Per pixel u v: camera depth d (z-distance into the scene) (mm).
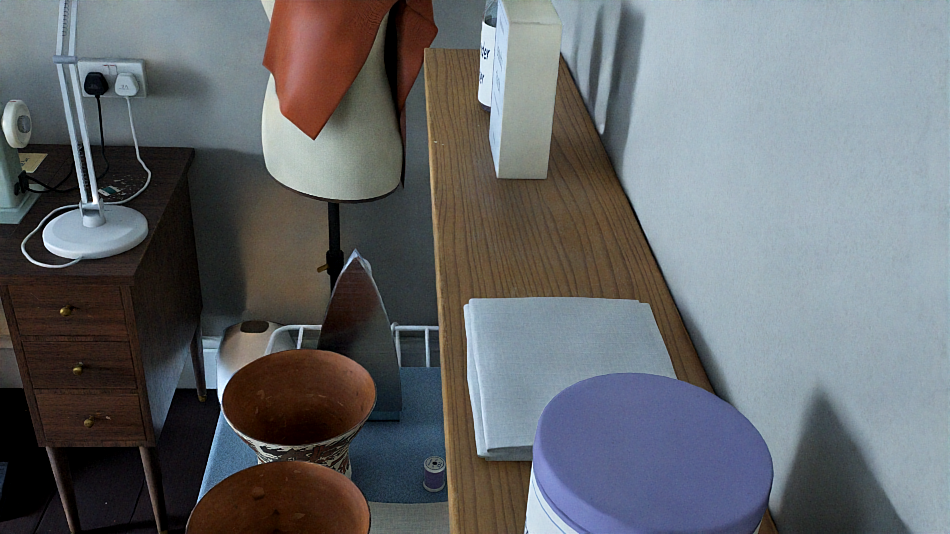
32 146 2215
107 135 2257
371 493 1138
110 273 1753
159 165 2164
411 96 2255
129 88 2138
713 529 352
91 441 1994
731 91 554
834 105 423
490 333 590
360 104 1775
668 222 680
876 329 384
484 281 668
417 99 2260
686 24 643
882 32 382
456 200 775
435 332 2629
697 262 613
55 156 2175
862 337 395
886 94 378
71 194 2017
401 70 1777
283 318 2570
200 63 2178
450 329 614
